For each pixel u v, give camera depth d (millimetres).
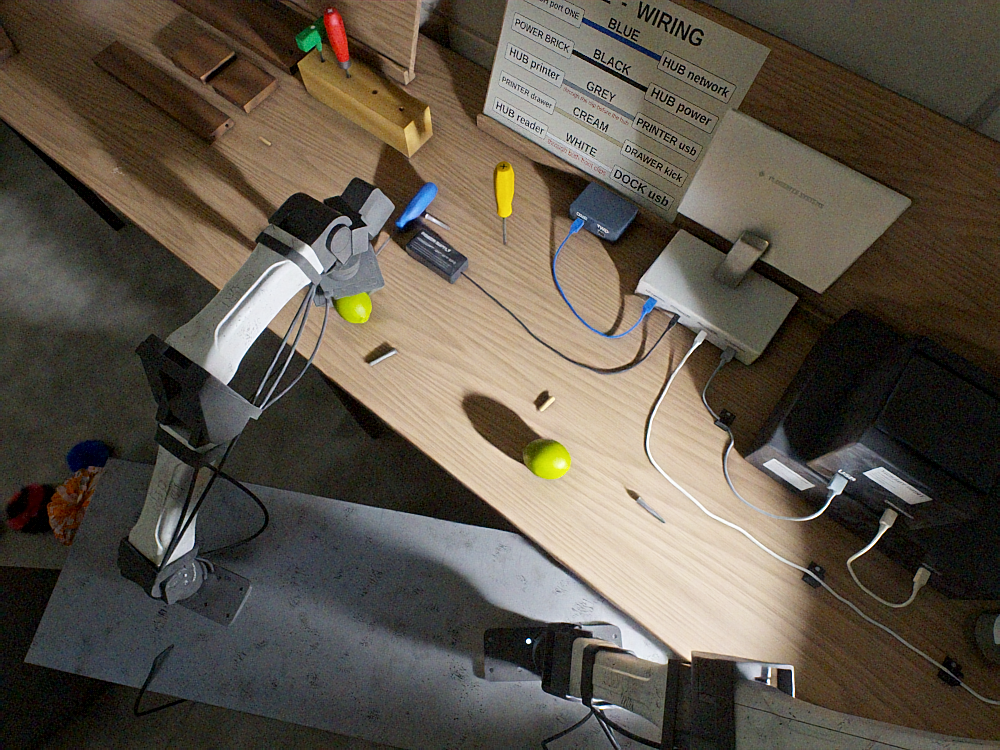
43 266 2037
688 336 931
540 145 1047
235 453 1770
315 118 1120
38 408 1842
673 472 853
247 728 1501
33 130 1130
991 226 726
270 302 643
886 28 688
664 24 817
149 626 841
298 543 878
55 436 1806
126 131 1122
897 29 682
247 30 1188
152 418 1819
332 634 831
